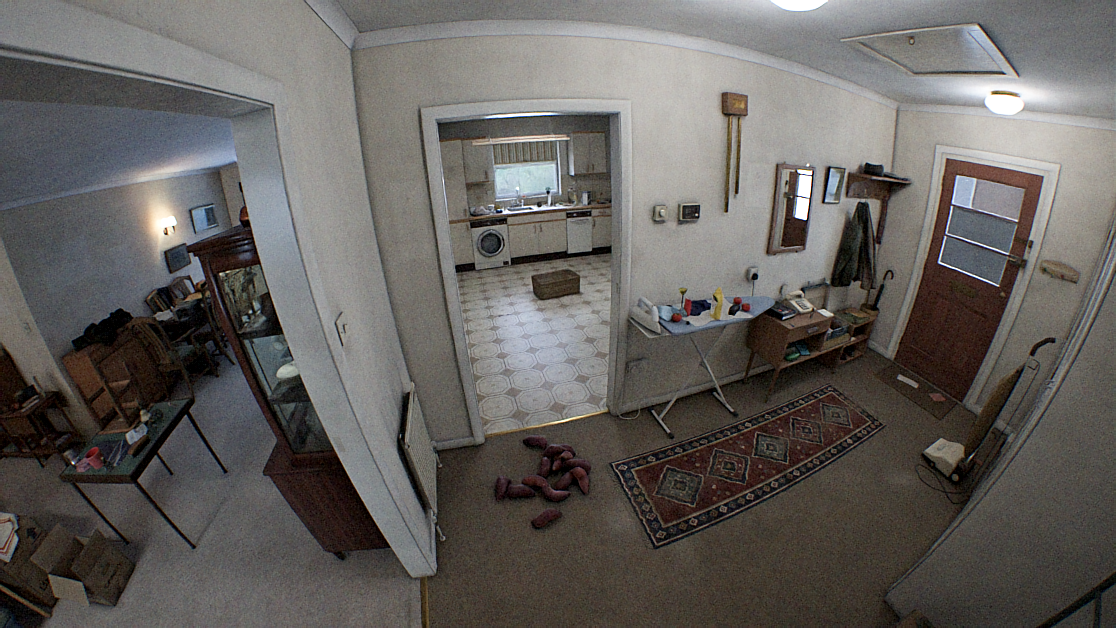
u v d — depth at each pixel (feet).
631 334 7.538
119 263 8.483
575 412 8.587
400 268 5.912
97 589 2.718
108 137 4.109
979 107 4.351
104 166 5.759
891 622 2.742
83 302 6.738
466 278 18.380
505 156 19.175
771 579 4.117
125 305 8.710
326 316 3.024
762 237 7.364
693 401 8.496
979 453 4.569
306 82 2.807
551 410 8.725
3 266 3.968
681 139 6.056
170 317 9.595
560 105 5.366
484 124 18.100
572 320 13.197
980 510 2.048
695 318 6.653
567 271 16.344
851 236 7.692
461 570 4.990
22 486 4.173
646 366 7.858
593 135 18.579
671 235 6.811
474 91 5.042
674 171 6.285
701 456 6.816
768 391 7.903
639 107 5.666
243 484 6.319
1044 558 1.161
